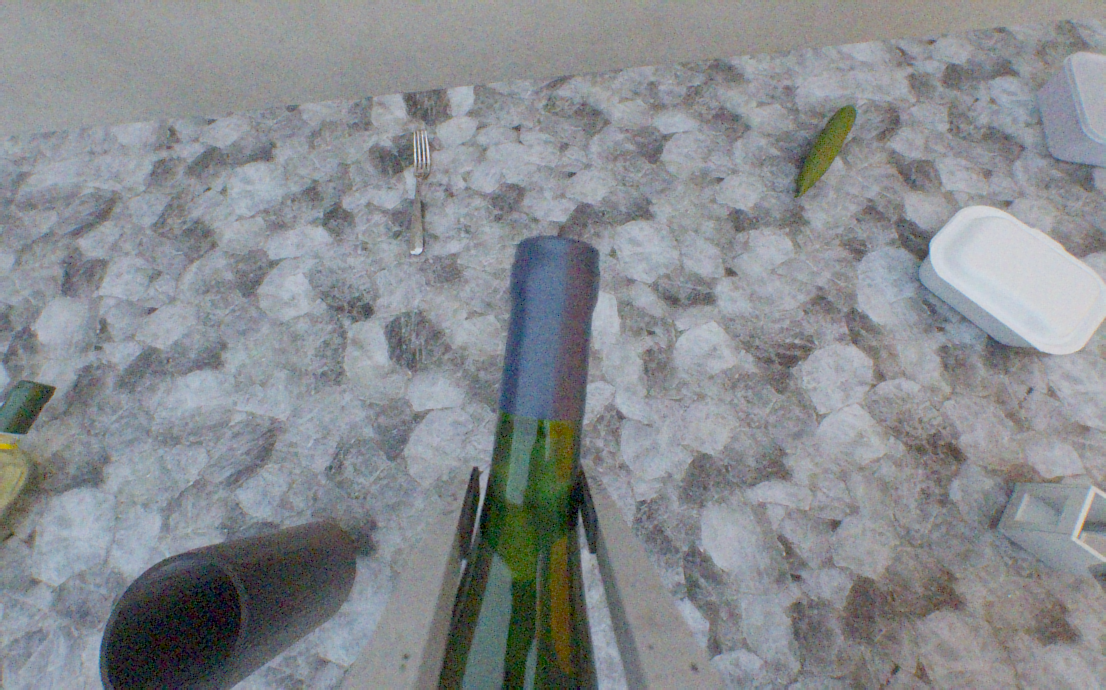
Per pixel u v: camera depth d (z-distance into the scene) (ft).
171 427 1.532
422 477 1.464
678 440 1.497
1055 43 2.136
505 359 0.416
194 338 1.648
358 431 1.520
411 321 1.662
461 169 1.910
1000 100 2.013
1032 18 3.152
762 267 1.725
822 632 1.298
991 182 1.854
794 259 1.736
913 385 1.554
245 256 1.769
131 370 1.606
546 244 0.387
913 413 1.520
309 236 1.799
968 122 1.970
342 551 1.310
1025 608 1.313
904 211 1.809
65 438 1.523
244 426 1.530
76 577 1.371
